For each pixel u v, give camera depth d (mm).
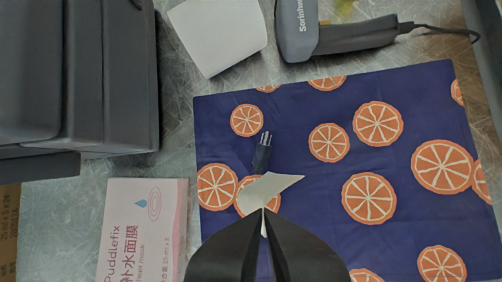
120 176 303
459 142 256
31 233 307
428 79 270
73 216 303
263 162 264
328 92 283
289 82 293
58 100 160
